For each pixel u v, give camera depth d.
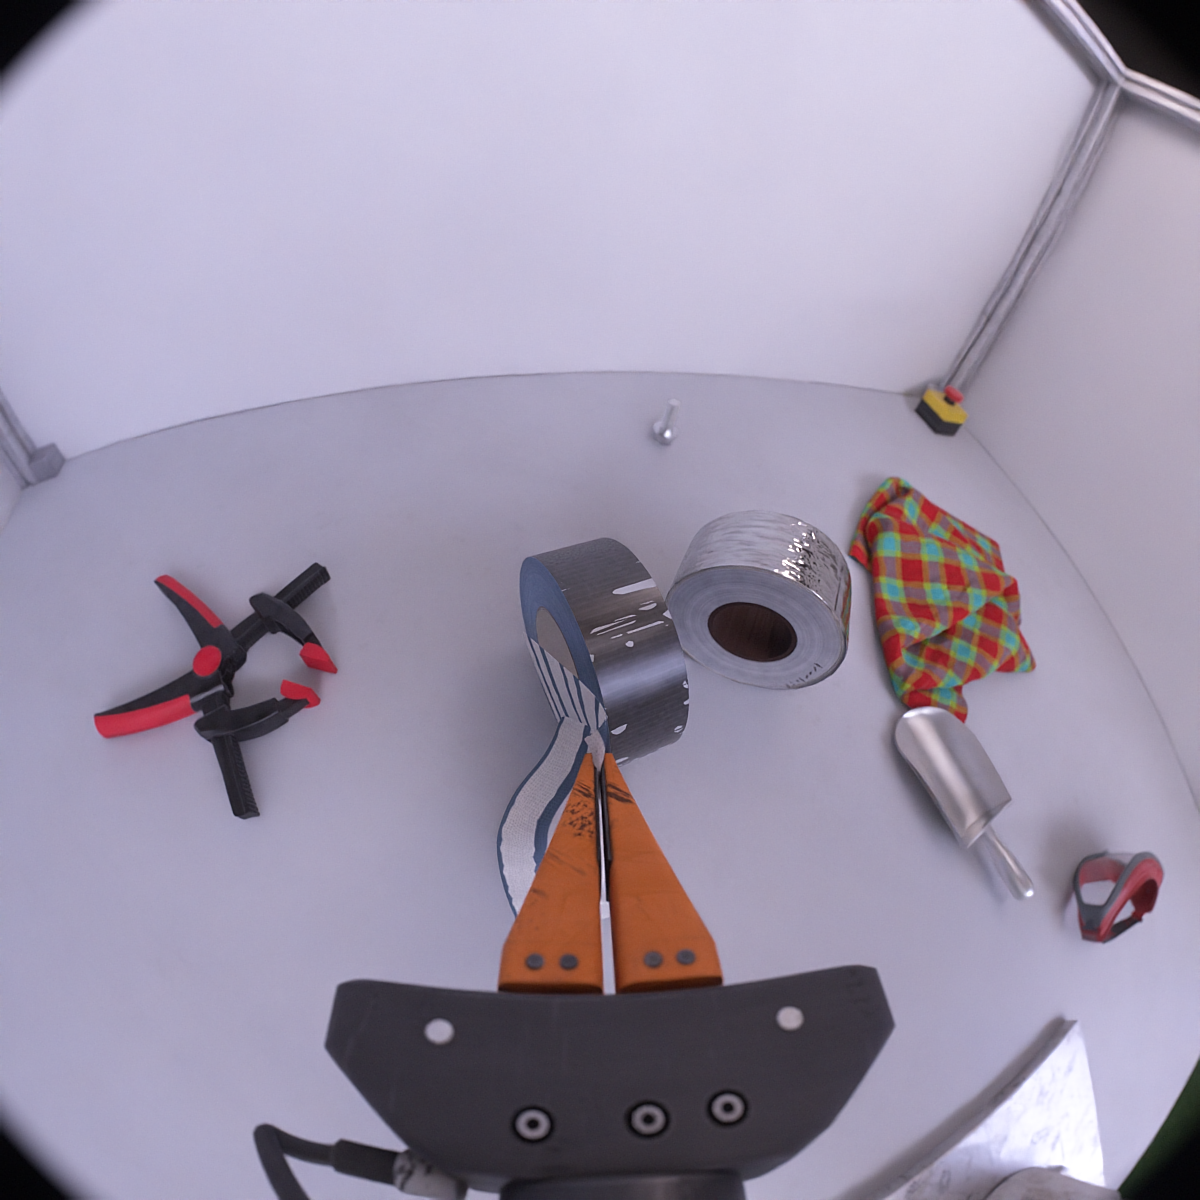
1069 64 0.233
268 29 0.184
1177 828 0.366
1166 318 0.360
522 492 0.495
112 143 0.194
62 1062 0.122
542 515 0.482
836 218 0.501
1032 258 0.528
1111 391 0.498
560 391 0.609
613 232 0.481
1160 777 0.412
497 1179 0.050
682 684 0.266
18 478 0.375
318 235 0.384
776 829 0.343
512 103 0.329
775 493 0.560
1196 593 0.412
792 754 0.380
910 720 0.408
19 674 0.277
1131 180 0.307
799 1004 0.081
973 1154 0.166
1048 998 0.256
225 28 0.163
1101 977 0.261
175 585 0.344
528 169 0.395
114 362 0.378
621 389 0.633
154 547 0.387
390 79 0.274
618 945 0.110
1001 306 0.625
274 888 0.261
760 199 0.470
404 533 0.444
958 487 0.668
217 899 0.245
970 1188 0.145
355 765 0.322
